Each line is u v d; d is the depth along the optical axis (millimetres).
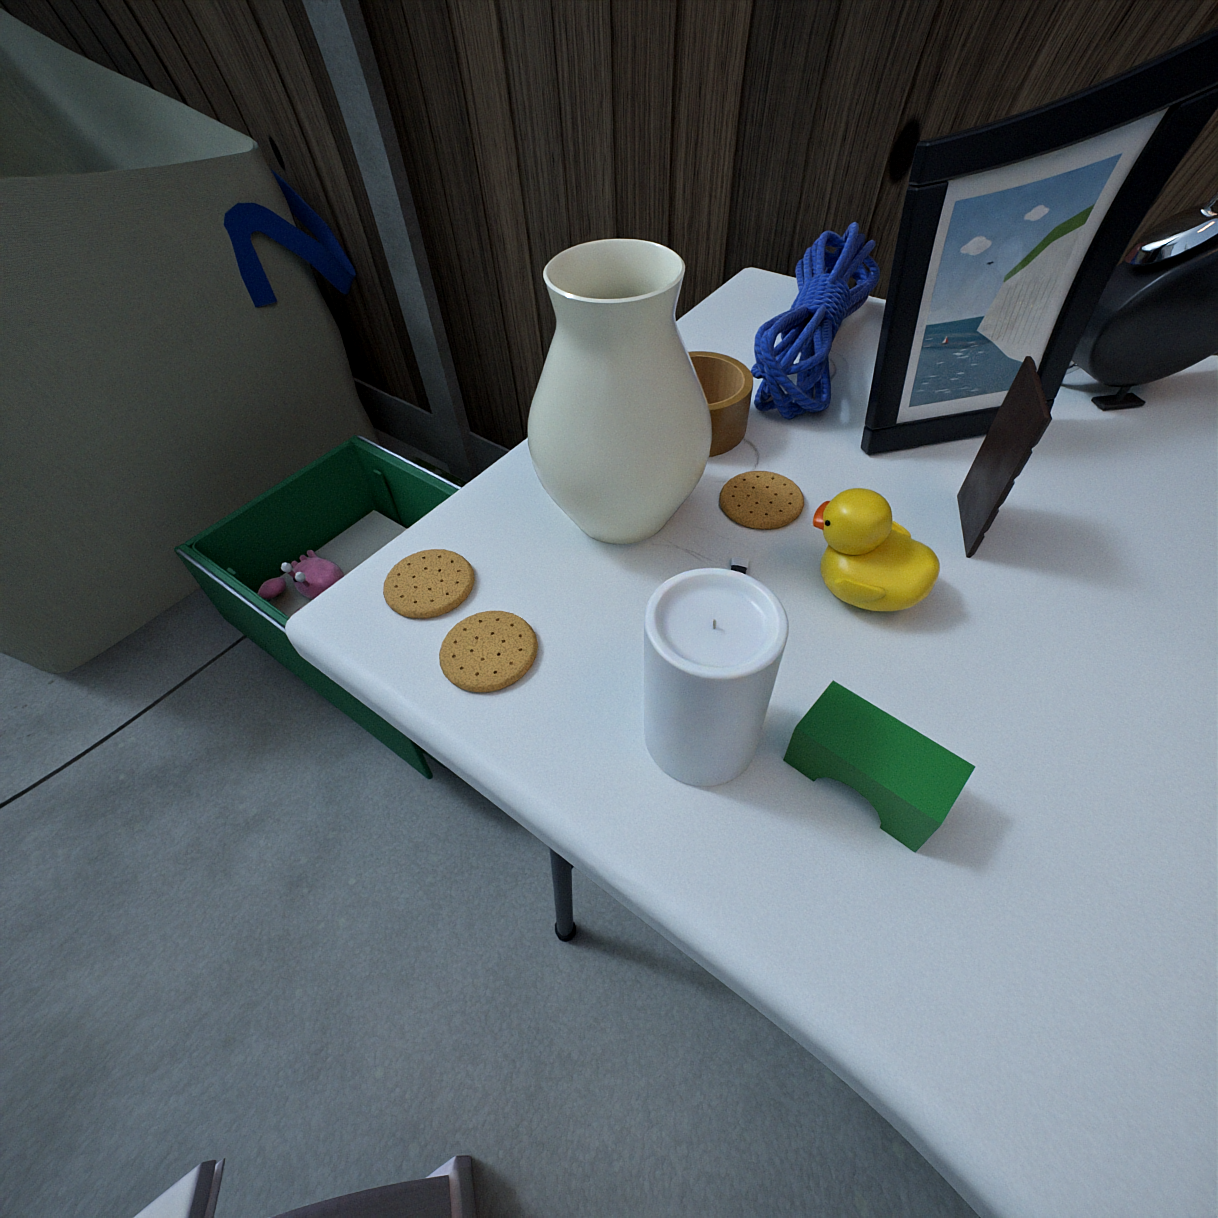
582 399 404
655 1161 838
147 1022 970
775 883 339
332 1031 939
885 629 440
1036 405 401
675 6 776
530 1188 831
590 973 968
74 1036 975
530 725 405
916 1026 298
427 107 1074
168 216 1170
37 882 1108
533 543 511
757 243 882
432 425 1694
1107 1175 278
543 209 1059
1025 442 408
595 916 1018
